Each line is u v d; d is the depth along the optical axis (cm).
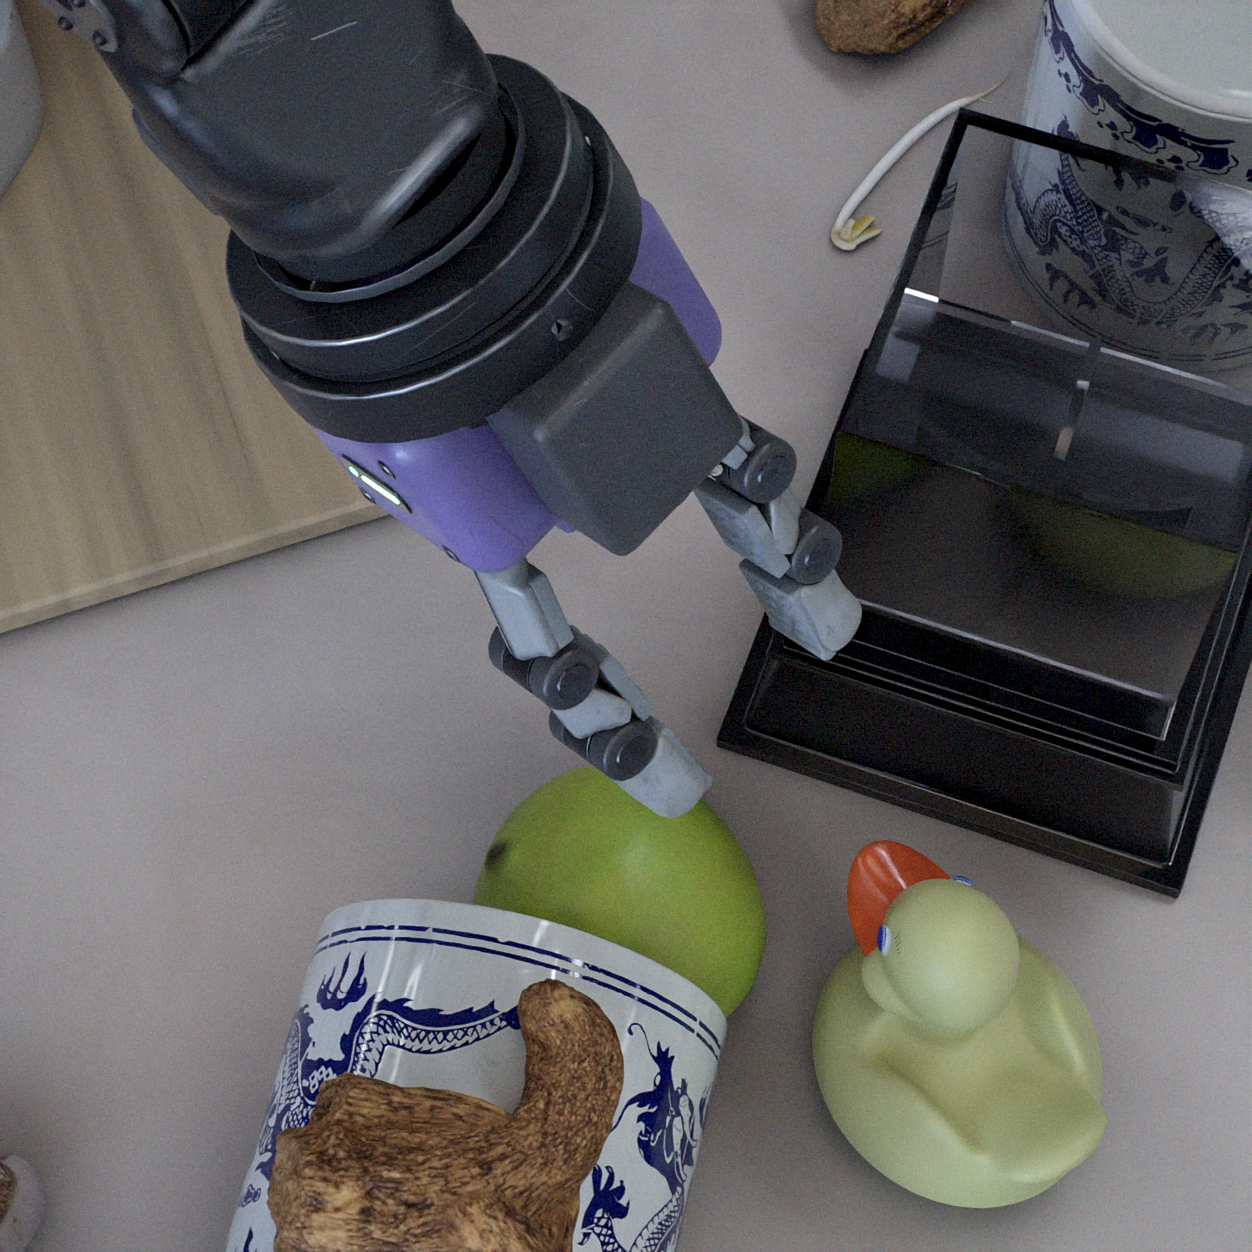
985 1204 68.2
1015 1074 67.8
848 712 72.9
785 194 82.5
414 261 49.7
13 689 76.4
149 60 42.3
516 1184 58.8
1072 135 73.6
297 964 73.2
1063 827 73.7
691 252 81.8
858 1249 70.1
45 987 73.1
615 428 46.9
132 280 80.2
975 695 70.3
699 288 50.1
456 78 45.3
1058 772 71.8
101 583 76.4
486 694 76.2
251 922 73.7
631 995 63.6
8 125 79.9
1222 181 71.6
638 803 68.1
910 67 84.3
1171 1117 71.4
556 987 60.6
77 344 79.3
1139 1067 71.9
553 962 63.1
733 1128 71.4
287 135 44.1
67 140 82.1
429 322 45.5
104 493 77.4
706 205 82.4
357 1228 57.7
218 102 43.5
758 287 81.3
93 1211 70.7
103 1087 72.0
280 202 44.5
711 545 78.0
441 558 77.9
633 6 85.3
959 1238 70.2
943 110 83.3
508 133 50.5
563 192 46.1
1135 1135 71.2
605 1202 62.1
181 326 79.5
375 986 63.6
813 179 82.7
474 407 46.6
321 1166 58.1
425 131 45.1
